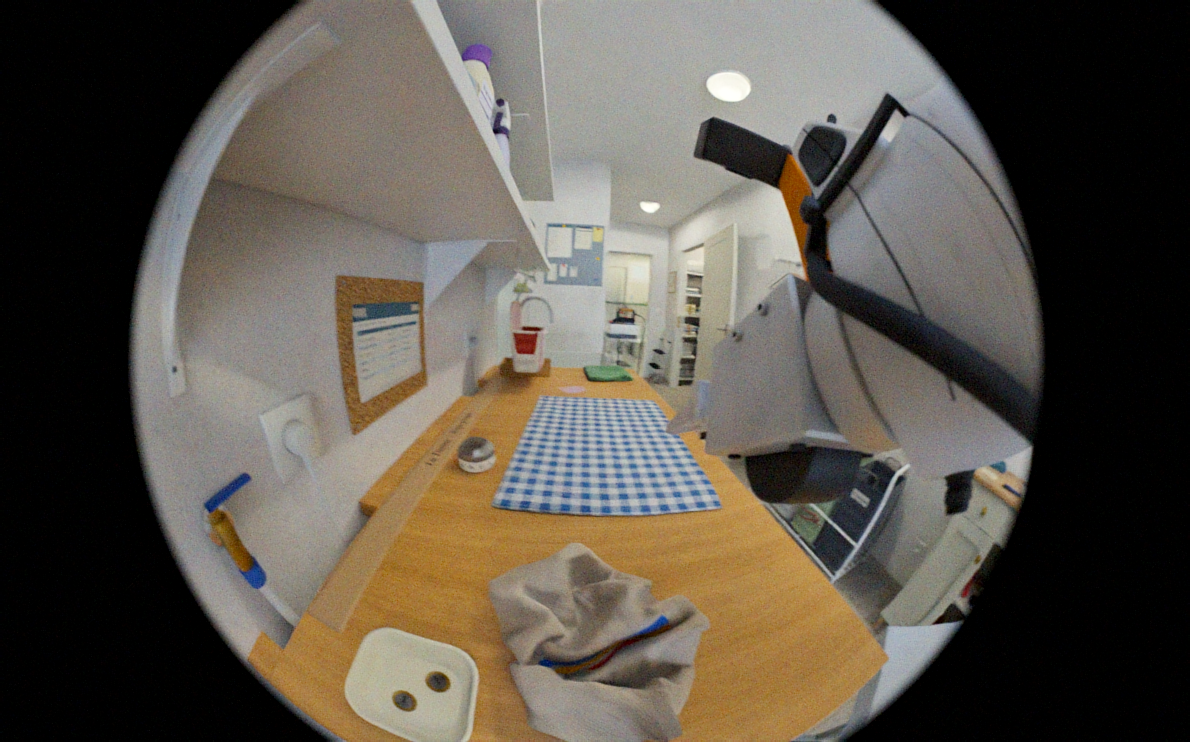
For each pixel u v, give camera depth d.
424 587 0.200
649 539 0.311
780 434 0.070
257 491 0.117
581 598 0.203
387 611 0.152
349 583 0.162
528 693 0.087
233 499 0.080
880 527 0.711
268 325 0.158
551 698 0.084
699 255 4.332
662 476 0.453
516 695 0.105
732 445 0.097
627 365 5.476
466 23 0.173
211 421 0.074
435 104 0.108
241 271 0.108
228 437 0.094
